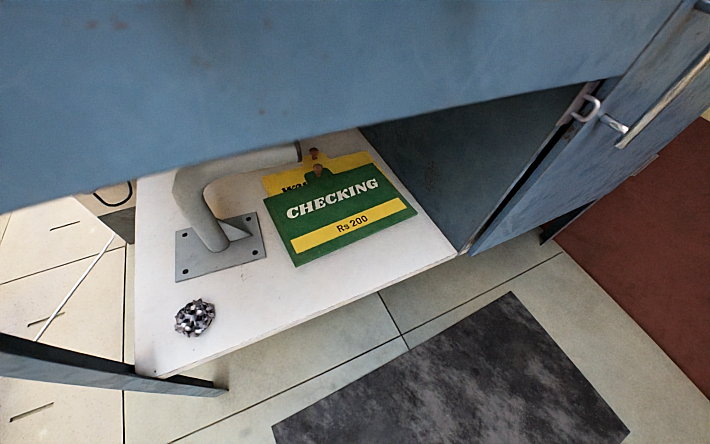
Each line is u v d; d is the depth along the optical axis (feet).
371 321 2.164
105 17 0.204
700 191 1.613
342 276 1.392
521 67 0.457
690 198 1.672
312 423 1.726
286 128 0.363
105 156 0.289
